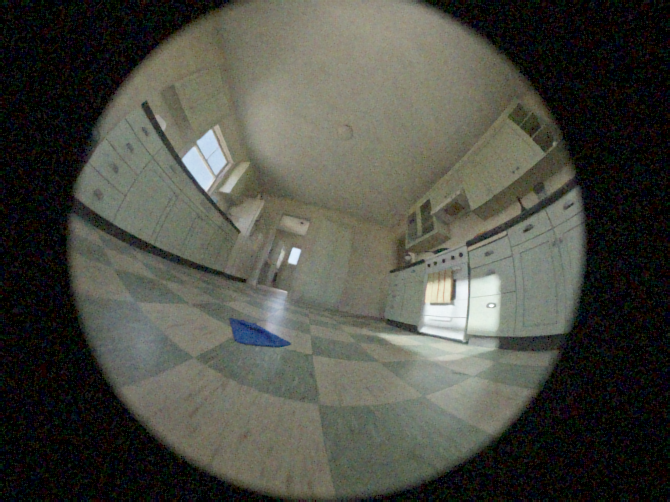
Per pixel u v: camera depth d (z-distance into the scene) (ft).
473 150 3.316
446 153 4.978
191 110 2.334
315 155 7.892
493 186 2.611
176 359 0.436
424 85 2.633
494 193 2.594
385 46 1.695
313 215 12.703
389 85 3.237
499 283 1.737
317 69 3.169
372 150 6.629
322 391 0.792
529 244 1.065
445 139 4.362
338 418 0.485
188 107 2.134
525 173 1.234
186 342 0.683
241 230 8.107
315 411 0.535
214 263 5.990
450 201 4.689
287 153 8.075
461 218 5.124
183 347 0.601
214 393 0.385
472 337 2.044
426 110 3.599
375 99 4.030
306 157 8.165
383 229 13.214
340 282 9.949
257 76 3.359
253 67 2.863
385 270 11.861
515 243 1.462
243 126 6.206
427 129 4.389
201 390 0.346
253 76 3.324
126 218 1.304
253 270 10.429
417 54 1.543
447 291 3.218
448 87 2.174
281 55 2.487
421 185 7.594
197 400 0.261
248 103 4.765
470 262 2.835
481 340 1.737
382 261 12.104
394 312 5.954
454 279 3.236
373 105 4.325
